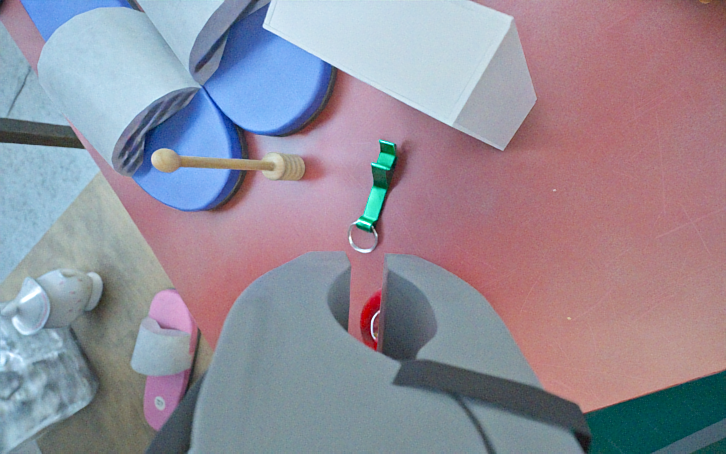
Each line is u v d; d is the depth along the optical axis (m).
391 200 0.269
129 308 0.744
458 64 0.121
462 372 0.080
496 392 0.075
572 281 0.229
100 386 0.803
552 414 0.072
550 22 0.219
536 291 0.238
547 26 0.220
